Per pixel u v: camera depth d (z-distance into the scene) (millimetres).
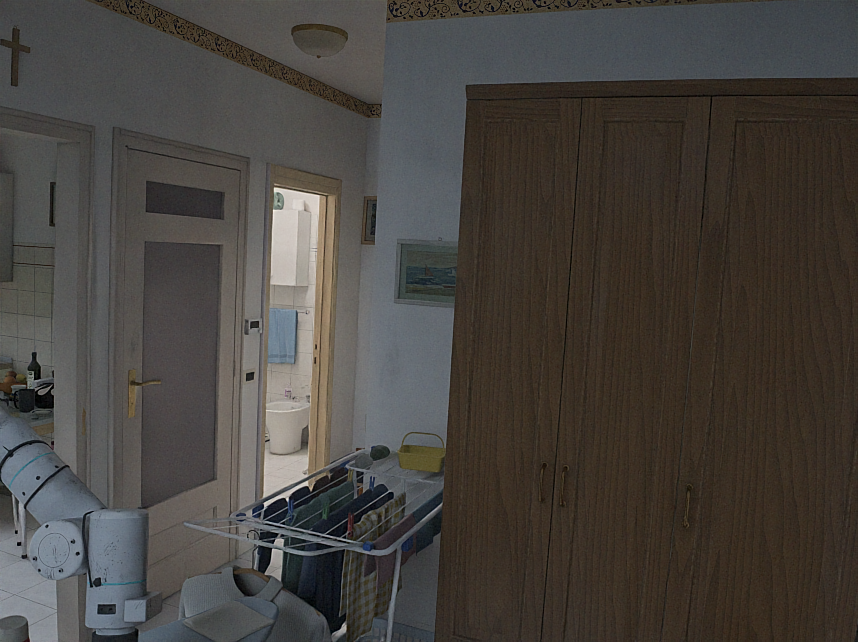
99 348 2969
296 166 4229
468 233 2195
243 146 3746
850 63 2280
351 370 5112
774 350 1901
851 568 1861
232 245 3724
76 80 2734
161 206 3245
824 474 1874
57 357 2886
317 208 6251
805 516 1897
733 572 1975
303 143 4276
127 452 3153
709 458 1986
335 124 4602
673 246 1984
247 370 3945
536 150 2102
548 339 2125
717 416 1970
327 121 4507
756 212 1895
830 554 1883
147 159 3113
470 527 2260
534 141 2102
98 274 2930
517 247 2142
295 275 6129
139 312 3153
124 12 2918
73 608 2957
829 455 1866
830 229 1831
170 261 3332
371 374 3000
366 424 3024
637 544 2072
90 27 2767
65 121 2683
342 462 2800
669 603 2044
